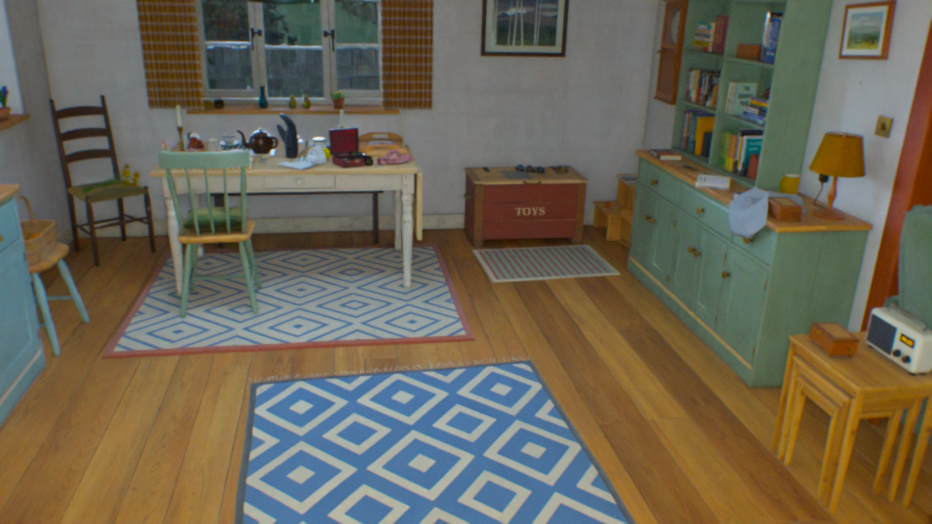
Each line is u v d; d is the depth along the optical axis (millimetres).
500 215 5347
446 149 5582
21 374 3307
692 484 2852
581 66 5532
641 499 2756
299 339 3908
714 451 3057
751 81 4163
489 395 3420
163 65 4994
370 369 3635
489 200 5295
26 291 3388
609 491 2785
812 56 3632
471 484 2805
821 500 2777
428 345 3893
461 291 4595
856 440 3159
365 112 5371
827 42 3609
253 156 4484
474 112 5521
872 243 3350
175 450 2970
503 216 5353
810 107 3721
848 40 3427
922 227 2757
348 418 3209
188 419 3181
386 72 5225
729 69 4119
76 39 4933
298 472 2846
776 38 3685
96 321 4064
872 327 2760
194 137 4505
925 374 2613
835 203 3589
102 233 5371
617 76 5602
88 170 5227
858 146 3258
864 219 3395
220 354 3742
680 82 4630
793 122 3734
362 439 3064
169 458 2919
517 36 5372
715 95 4358
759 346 3482
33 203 4672
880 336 2721
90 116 5109
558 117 5635
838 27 3527
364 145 4846
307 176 4278
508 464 2927
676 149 4710
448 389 3461
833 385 2657
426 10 5144
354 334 3980
